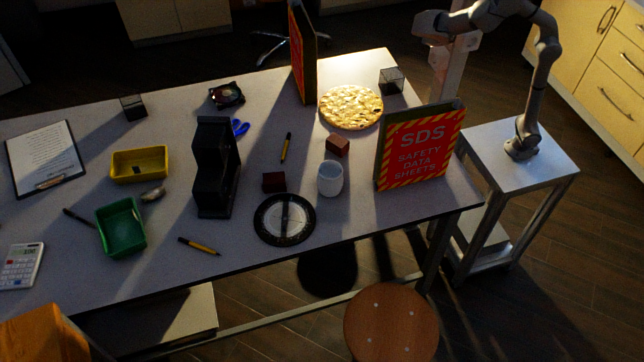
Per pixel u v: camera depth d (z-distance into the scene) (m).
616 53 2.448
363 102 1.791
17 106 2.950
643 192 2.548
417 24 1.400
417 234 2.366
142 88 3.069
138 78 3.134
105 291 1.301
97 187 1.534
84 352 1.149
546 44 1.303
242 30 3.501
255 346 2.000
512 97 3.040
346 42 3.413
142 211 1.474
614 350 2.001
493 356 1.981
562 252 2.305
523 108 2.973
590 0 2.530
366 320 1.544
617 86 2.490
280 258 1.376
